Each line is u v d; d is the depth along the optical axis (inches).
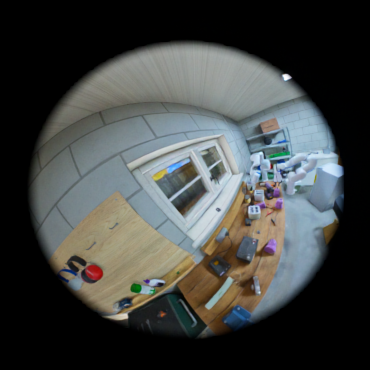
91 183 7.47
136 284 7.43
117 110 7.71
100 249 6.56
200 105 20.89
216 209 26.60
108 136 8.27
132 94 6.61
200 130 21.46
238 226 26.77
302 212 19.49
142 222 11.83
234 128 46.06
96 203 7.97
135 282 8.32
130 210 10.82
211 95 15.17
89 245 5.44
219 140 35.42
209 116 25.74
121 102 7.03
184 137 17.76
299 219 19.20
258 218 23.05
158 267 12.41
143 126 11.87
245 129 61.27
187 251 18.26
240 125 61.90
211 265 16.99
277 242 11.34
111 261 7.11
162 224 14.78
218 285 10.70
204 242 22.20
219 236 22.22
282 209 17.62
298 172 11.86
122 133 9.74
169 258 14.24
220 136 33.32
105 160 8.75
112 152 9.28
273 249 9.67
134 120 10.52
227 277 11.95
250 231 21.45
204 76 6.35
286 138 31.66
